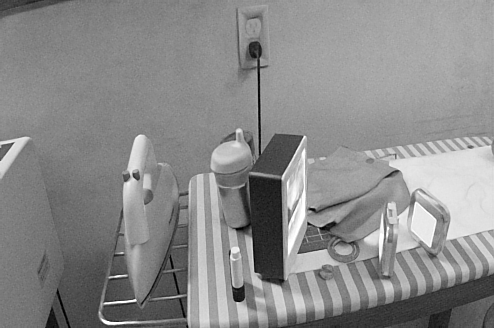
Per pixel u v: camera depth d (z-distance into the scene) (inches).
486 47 39.90
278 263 24.00
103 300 25.23
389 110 41.04
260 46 35.73
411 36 38.56
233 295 23.62
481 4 38.15
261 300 23.64
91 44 35.04
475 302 53.26
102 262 42.94
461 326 54.57
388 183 31.15
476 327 55.33
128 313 45.73
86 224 41.13
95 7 33.97
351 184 32.10
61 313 44.70
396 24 37.96
